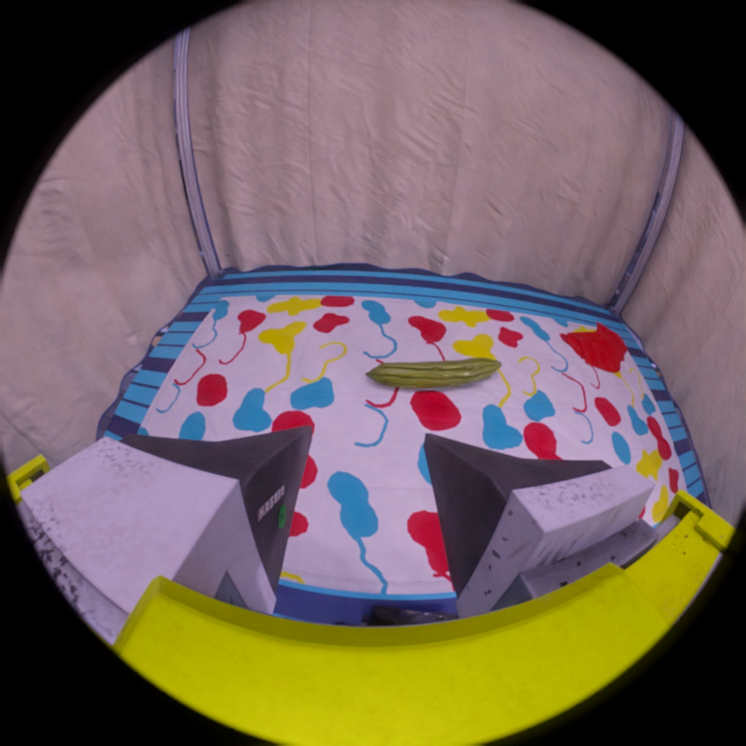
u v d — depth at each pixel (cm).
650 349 41.2
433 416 31.4
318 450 27.8
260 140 33.9
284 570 18.4
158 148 24.1
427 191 43.6
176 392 31.6
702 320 23.2
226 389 32.7
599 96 15.3
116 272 26.3
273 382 34.0
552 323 46.5
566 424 30.3
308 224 49.3
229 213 44.8
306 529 21.6
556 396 33.7
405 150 36.5
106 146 11.4
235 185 40.1
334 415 31.0
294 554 19.7
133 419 27.3
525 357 39.1
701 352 23.4
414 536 21.7
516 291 54.4
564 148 29.5
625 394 33.9
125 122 11.7
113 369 29.4
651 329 41.5
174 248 40.6
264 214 47.6
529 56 14.7
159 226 33.5
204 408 30.2
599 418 30.5
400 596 17.4
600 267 48.5
